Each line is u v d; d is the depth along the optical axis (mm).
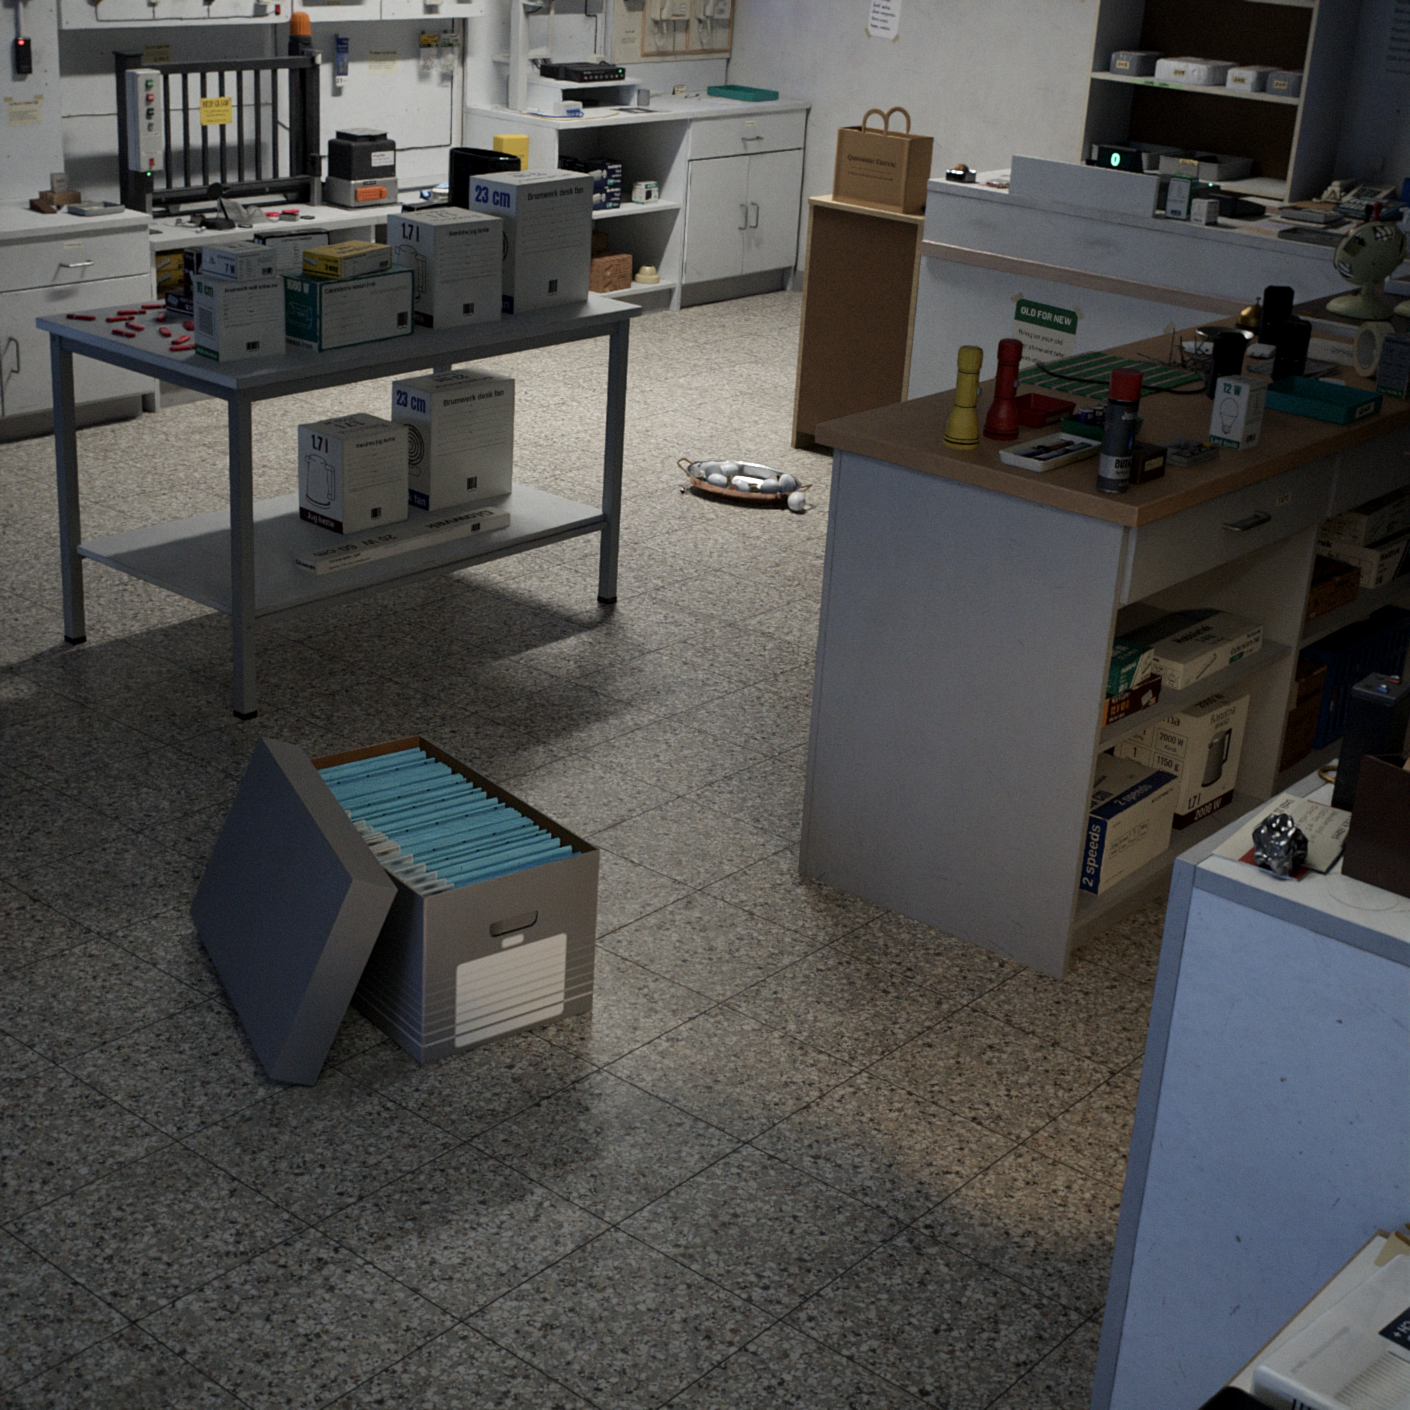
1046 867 3838
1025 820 3842
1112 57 7997
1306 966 1609
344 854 3394
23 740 4580
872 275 6748
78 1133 3257
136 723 4699
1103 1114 3476
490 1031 3556
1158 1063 1716
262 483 6397
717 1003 3731
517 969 3548
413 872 3517
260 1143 3261
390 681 5012
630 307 5315
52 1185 3132
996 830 3889
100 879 4018
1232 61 8013
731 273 9168
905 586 3883
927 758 3948
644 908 4040
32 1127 3264
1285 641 4286
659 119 8551
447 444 5410
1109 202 6136
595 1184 3215
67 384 4888
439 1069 3482
